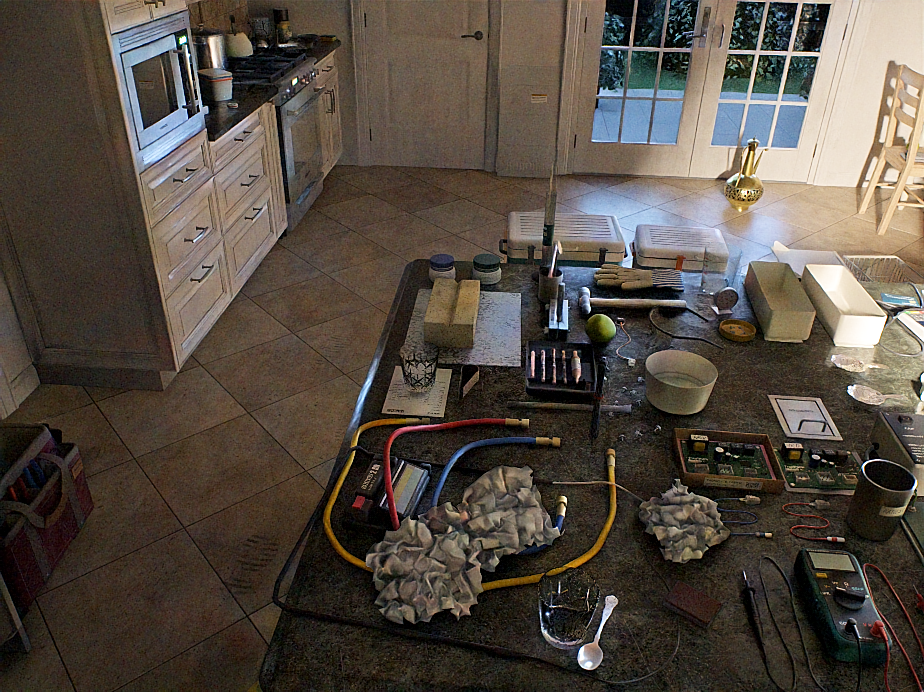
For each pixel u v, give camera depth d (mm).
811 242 4653
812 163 5516
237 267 3735
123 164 2694
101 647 2111
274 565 2375
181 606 2235
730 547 1234
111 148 2677
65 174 2733
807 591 1138
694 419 1534
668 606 1122
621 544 1237
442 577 1119
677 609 1113
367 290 4015
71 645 2115
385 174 5658
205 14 4650
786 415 1547
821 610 1090
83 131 2645
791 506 1319
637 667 1040
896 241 4684
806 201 5278
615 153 5614
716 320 1892
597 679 1021
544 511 1271
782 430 1506
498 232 4723
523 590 1152
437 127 5634
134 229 2817
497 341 1784
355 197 5226
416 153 5745
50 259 2917
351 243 4545
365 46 5389
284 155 4297
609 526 1257
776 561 1209
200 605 2239
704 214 5036
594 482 1351
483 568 1175
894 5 4957
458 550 1142
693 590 1137
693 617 1098
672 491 1296
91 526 2510
